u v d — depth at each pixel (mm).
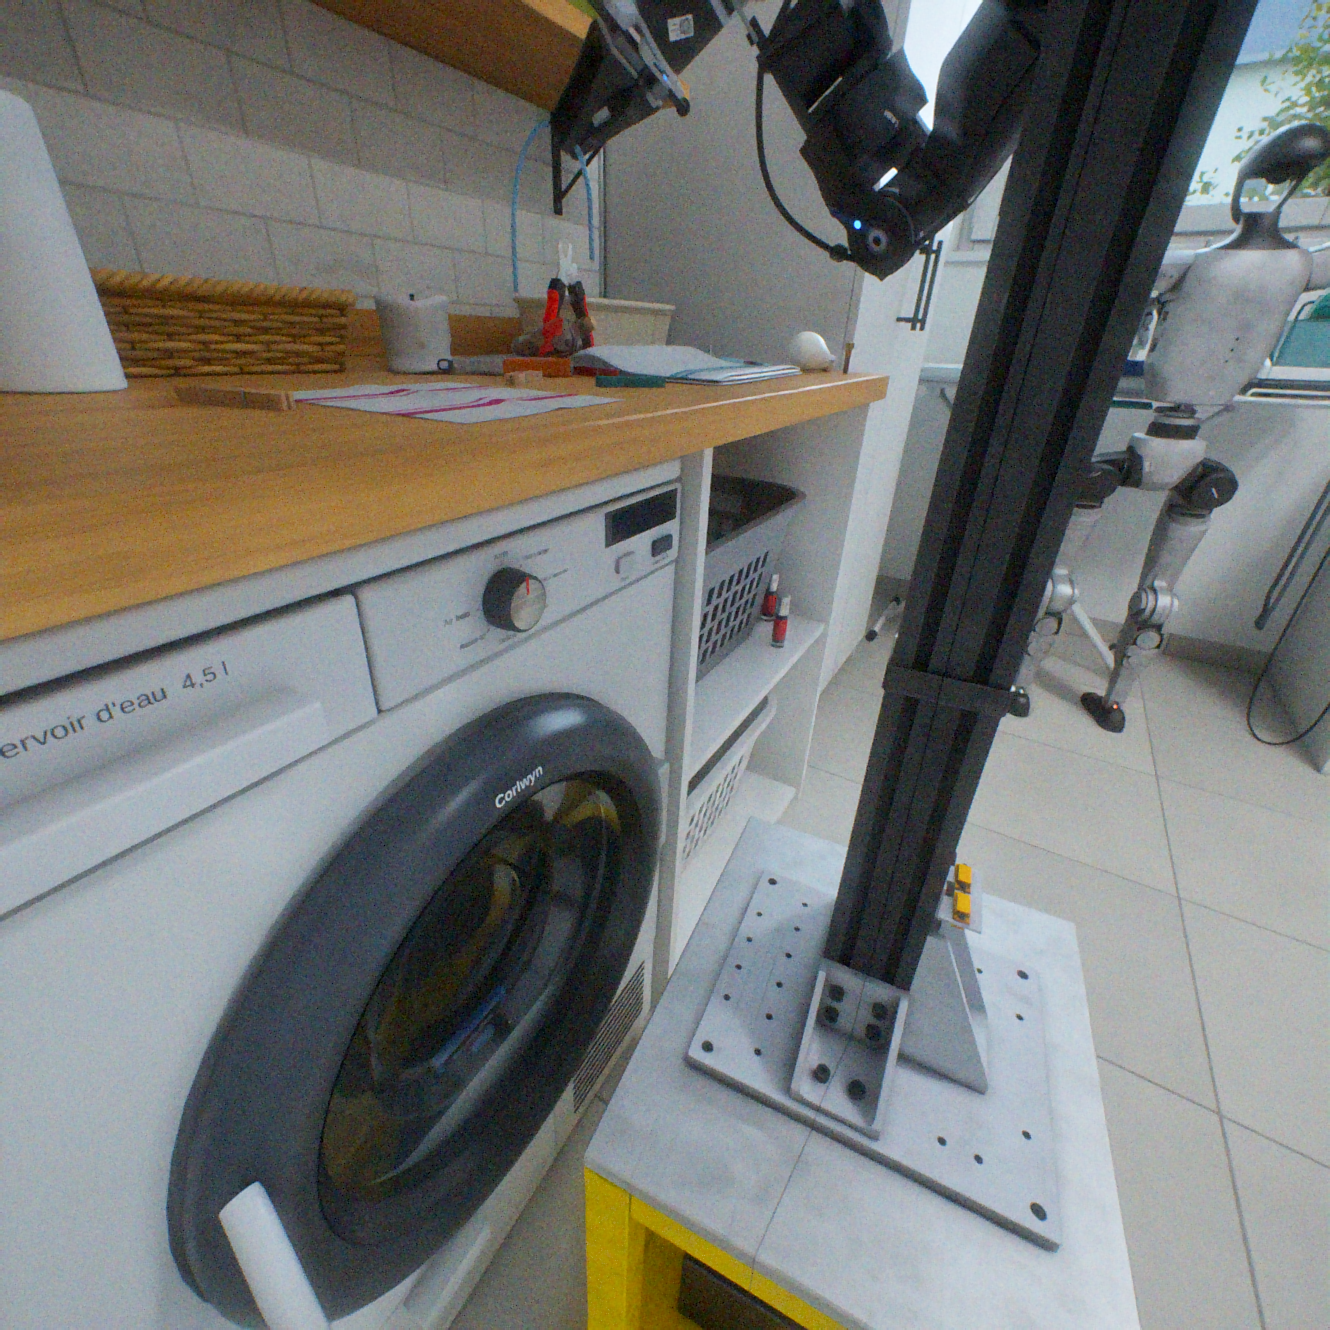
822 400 791
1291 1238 792
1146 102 232
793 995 512
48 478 222
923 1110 442
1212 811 1491
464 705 435
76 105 634
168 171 703
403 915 369
